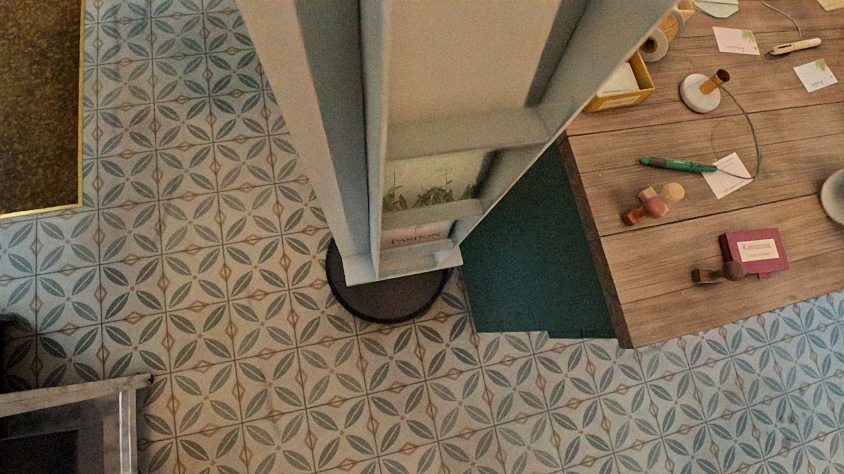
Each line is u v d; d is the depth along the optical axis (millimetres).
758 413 1497
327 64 263
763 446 1466
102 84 1487
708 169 625
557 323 779
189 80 1538
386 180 409
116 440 1077
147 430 1220
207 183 1445
